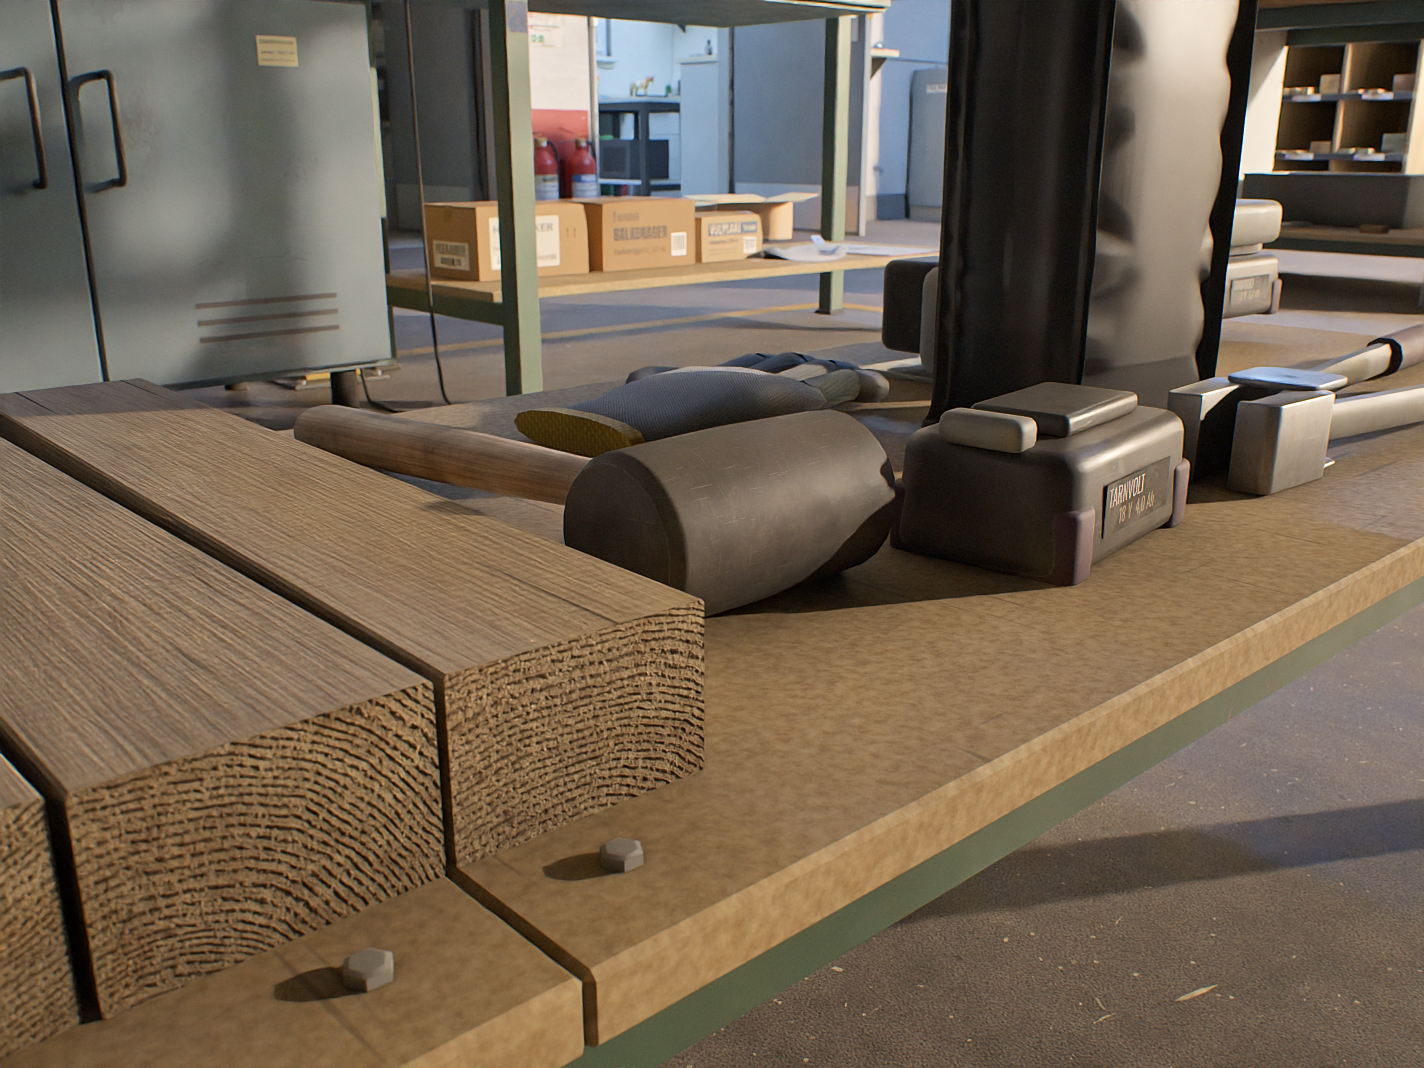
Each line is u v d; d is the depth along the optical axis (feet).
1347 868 2.704
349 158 6.429
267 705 0.802
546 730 0.917
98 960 0.726
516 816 0.917
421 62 20.979
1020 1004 2.276
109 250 5.763
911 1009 2.263
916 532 1.565
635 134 32.434
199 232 6.013
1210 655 1.281
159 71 5.737
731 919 0.856
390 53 21.793
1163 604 1.409
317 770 0.797
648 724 0.983
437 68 20.590
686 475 1.254
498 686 0.880
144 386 1.865
